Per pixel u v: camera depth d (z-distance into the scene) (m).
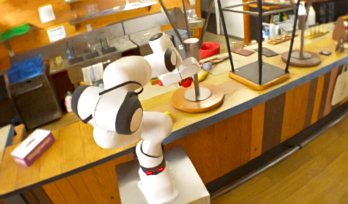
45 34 3.637
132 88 0.690
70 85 4.169
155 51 0.965
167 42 0.991
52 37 3.703
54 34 3.698
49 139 1.312
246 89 1.536
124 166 1.262
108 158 1.177
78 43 3.931
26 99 3.278
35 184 1.059
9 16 3.254
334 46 1.982
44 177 1.086
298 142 2.437
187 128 1.305
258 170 1.961
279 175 2.127
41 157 1.229
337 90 2.332
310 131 2.469
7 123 3.263
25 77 3.185
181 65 1.137
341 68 2.293
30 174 1.114
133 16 4.145
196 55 1.340
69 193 1.517
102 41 4.095
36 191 1.392
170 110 1.457
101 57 3.677
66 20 3.695
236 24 5.583
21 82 3.152
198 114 1.375
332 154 2.184
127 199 1.064
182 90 1.583
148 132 0.926
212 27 6.425
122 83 0.653
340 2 5.511
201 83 1.629
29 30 3.261
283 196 1.915
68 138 1.356
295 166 2.176
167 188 1.025
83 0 3.680
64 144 1.309
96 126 0.693
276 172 2.166
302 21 1.623
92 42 4.027
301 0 4.993
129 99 0.633
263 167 1.978
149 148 0.973
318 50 1.941
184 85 1.193
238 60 1.971
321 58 1.788
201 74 1.746
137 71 0.697
